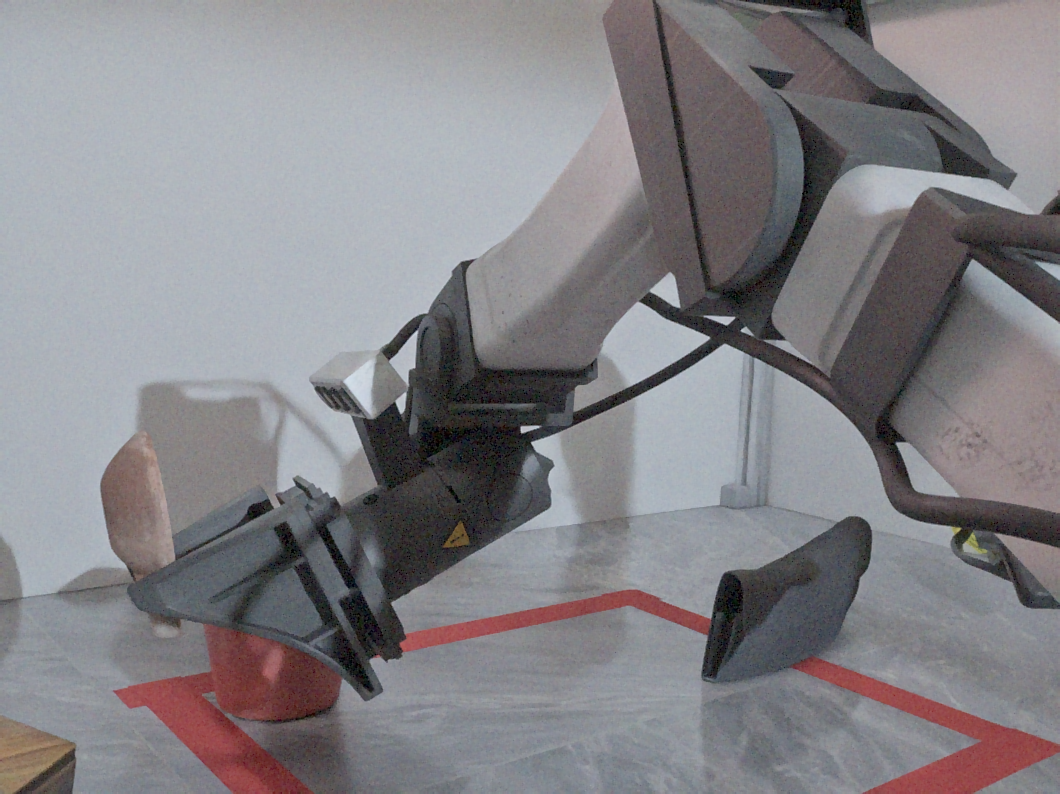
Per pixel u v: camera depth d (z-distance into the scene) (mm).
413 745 615
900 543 1210
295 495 511
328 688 653
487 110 1096
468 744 619
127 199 879
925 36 1206
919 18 1211
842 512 1310
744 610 723
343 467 1033
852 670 776
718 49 317
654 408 1296
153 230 895
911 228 260
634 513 1293
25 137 826
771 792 576
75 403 870
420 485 538
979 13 1155
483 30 1082
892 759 625
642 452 1291
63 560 877
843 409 313
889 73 355
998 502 230
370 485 1054
